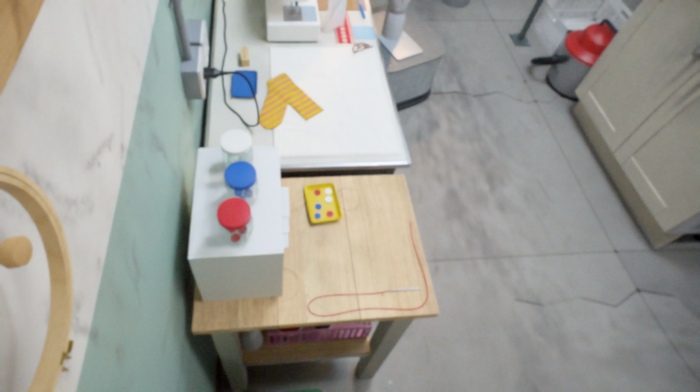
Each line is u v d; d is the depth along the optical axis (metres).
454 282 1.813
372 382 1.569
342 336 1.343
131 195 0.619
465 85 2.524
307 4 1.493
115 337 0.542
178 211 0.934
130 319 0.600
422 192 2.064
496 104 2.449
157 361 0.734
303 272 1.029
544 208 2.062
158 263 0.757
